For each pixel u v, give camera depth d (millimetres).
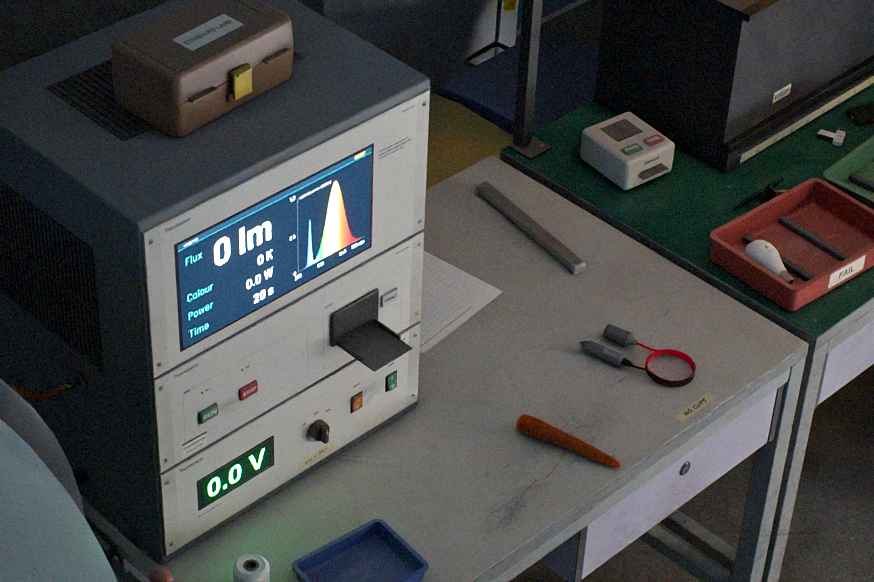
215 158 2515
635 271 3342
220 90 2557
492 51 4544
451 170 3922
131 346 2552
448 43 4497
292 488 2905
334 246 2697
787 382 3227
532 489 2920
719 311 3265
